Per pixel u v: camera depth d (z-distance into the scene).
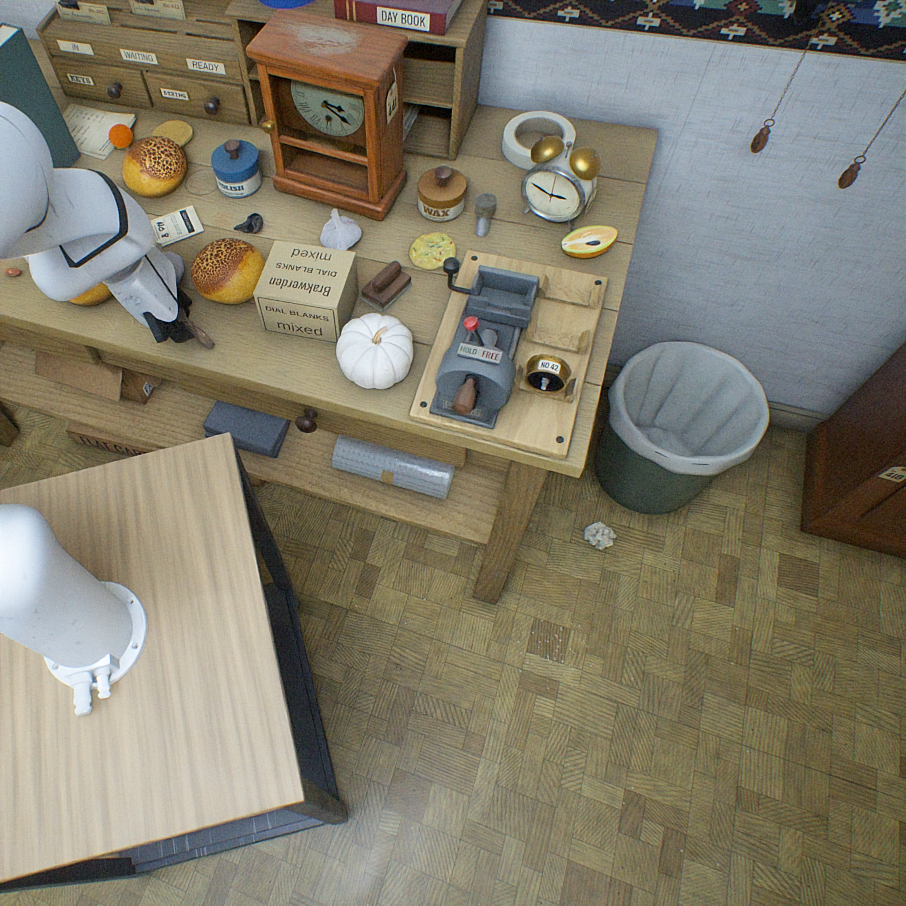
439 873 1.368
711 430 1.601
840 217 1.239
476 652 1.556
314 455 1.616
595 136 1.222
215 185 1.263
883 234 1.237
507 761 1.447
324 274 1.020
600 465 1.668
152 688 0.846
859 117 1.095
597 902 1.320
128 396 1.729
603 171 1.181
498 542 1.304
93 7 1.297
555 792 1.412
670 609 1.556
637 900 1.315
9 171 0.514
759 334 1.521
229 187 1.222
